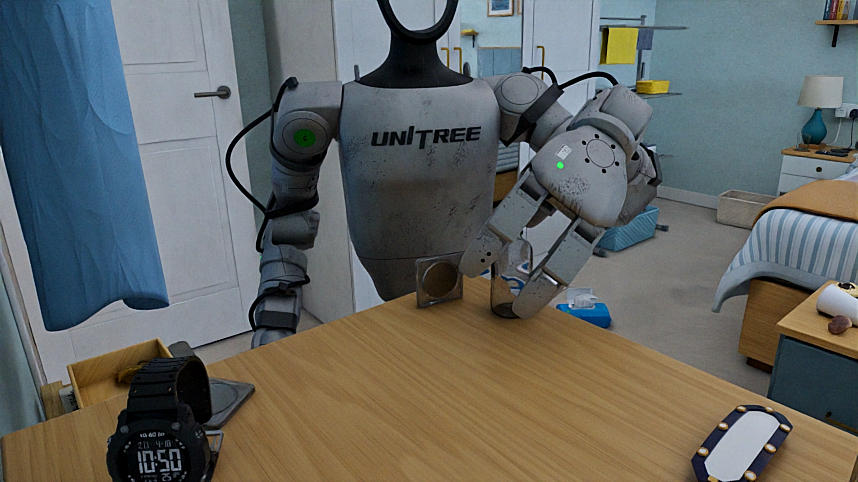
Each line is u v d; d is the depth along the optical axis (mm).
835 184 2118
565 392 412
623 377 429
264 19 2256
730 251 3215
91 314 594
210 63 2025
